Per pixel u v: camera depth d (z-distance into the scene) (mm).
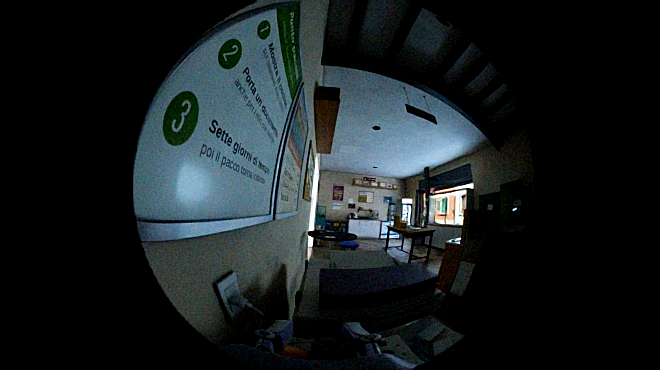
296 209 1028
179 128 70
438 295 290
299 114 734
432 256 2932
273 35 160
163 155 52
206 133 130
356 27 636
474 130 1723
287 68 358
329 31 767
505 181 1266
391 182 7070
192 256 99
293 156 766
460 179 3408
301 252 1499
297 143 822
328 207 6608
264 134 350
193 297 54
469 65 431
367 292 296
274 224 544
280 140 502
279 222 619
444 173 4267
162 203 54
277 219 552
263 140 352
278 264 580
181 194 93
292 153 733
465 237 1146
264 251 419
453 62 582
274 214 522
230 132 194
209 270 131
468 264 888
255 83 218
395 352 79
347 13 452
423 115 1468
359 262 613
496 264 375
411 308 279
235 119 198
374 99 1975
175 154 75
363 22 573
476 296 409
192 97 71
